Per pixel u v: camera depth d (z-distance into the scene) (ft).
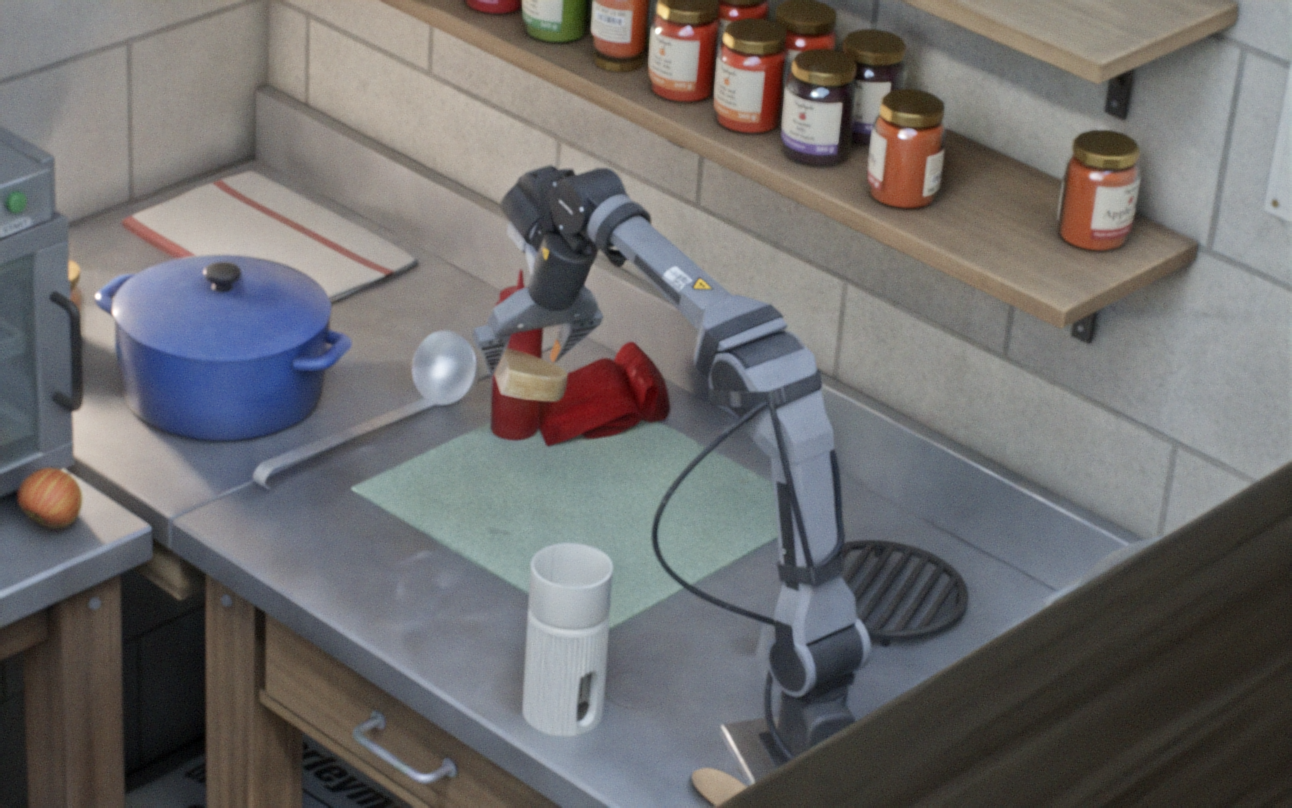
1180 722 0.926
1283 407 10.827
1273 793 0.901
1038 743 0.914
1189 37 10.252
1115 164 10.555
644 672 11.126
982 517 11.849
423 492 11.985
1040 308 10.433
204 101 13.866
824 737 10.462
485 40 11.879
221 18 13.744
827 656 10.409
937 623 11.383
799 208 12.097
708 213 12.447
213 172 14.074
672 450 12.344
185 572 11.932
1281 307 10.696
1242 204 10.667
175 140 13.833
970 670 0.942
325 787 14.670
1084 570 11.584
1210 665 0.952
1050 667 0.946
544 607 10.562
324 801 14.551
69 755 12.026
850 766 0.899
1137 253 10.722
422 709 11.052
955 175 11.125
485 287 13.354
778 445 10.160
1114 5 10.307
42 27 13.051
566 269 10.889
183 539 11.738
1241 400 10.941
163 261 13.371
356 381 12.652
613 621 11.355
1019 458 11.739
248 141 14.153
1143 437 11.297
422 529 11.776
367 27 13.505
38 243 11.271
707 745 10.796
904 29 11.442
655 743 10.788
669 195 12.566
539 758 10.691
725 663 11.201
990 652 0.950
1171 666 0.950
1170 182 10.845
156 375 12.083
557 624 10.568
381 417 12.330
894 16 11.455
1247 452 10.997
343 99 13.775
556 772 10.642
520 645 11.216
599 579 10.726
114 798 12.299
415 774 11.184
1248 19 10.408
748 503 12.060
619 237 10.591
